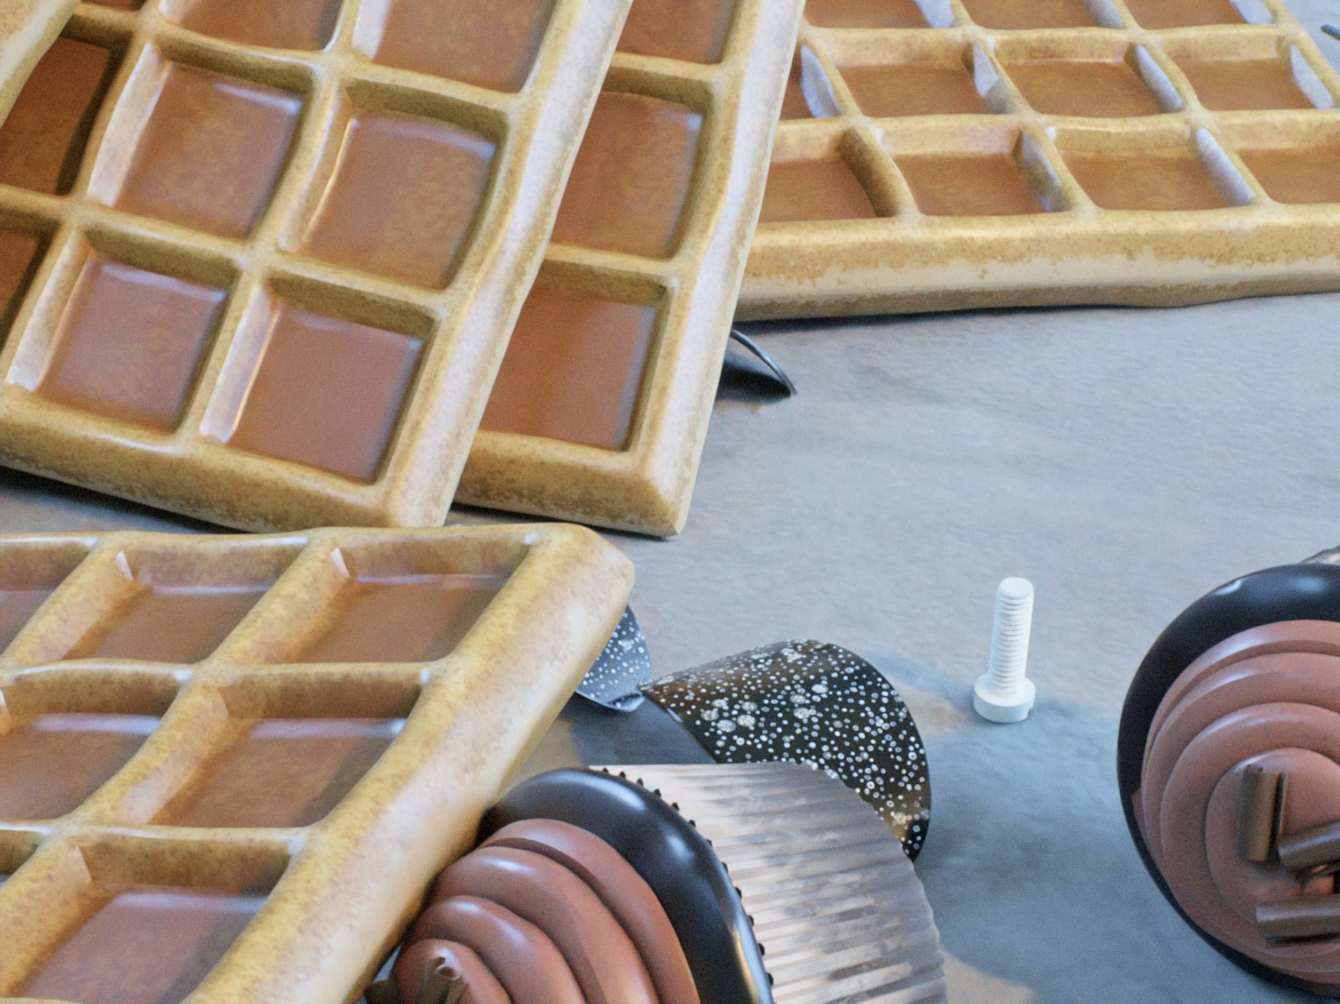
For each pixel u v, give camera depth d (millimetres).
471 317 521
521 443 528
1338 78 661
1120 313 613
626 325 540
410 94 536
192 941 366
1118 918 450
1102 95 652
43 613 441
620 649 493
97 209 536
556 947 359
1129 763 435
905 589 524
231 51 543
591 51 540
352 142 541
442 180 536
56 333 534
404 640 424
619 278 537
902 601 520
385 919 368
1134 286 605
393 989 369
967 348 598
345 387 525
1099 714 494
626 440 532
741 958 354
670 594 520
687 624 512
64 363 533
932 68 652
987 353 597
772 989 359
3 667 429
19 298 538
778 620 514
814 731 460
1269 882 404
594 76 541
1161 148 635
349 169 539
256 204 539
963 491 552
